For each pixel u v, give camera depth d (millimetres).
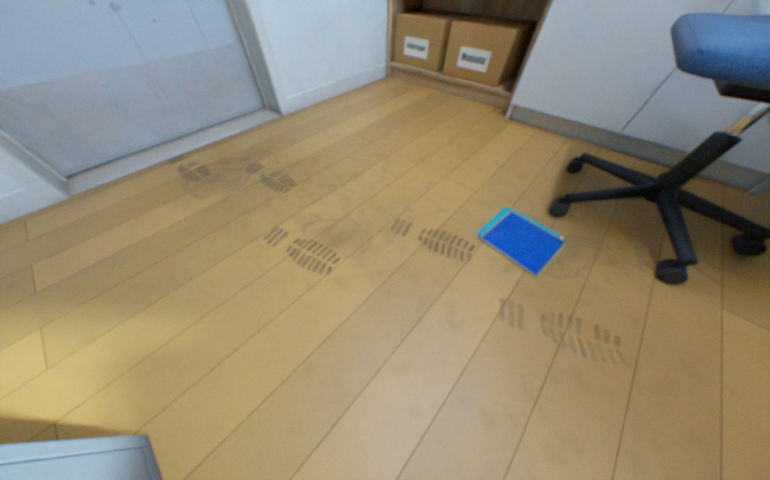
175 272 654
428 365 500
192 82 1057
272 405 458
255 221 776
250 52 1126
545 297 594
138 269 662
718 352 509
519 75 1156
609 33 826
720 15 528
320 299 598
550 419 440
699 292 598
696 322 550
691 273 633
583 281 622
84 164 952
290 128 1188
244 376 491
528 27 1158
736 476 390
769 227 733
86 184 907
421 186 882
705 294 594
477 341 529
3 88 741
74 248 712
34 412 456
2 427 442
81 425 442
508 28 1106
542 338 532
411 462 405
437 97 1419
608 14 804
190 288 622
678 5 708
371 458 409
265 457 411
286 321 563
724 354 506
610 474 393
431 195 848
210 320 567
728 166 844
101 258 688
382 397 465
